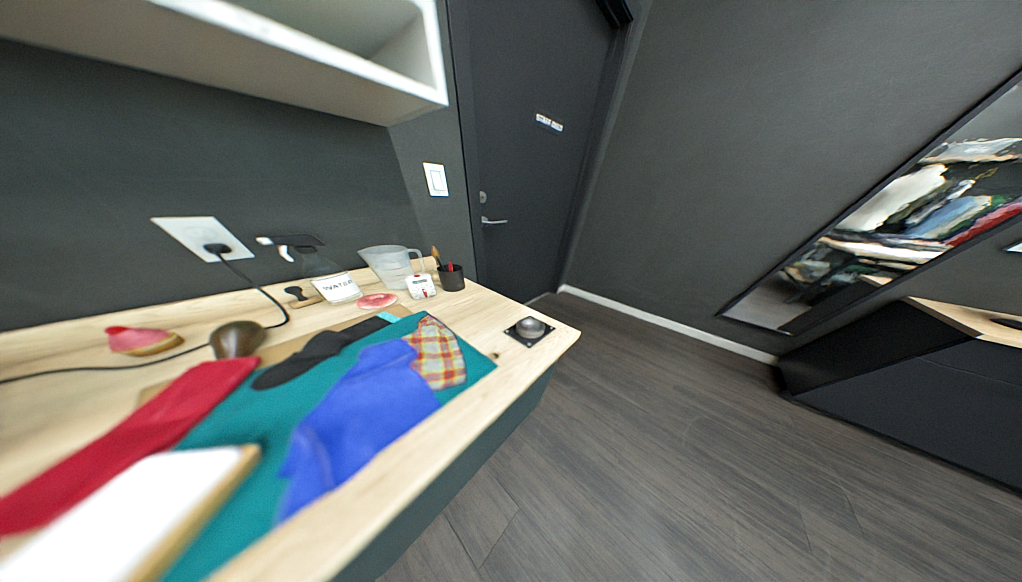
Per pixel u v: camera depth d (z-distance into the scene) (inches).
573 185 53.83
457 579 20.89
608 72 39.20
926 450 32.28
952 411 28.66
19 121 10.27
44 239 12.10
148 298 15.72
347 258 23.76
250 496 8.09
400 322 18.92
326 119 17.14
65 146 11.23
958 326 26.32
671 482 29.05
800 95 31.30
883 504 28.10
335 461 9.18
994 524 26.85
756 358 53.25
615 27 35.22
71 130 11.13
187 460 7.87
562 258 70.42
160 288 15.86
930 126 26.77
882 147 29.41
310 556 6.89
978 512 27.87
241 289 19.01
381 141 20.34
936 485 30.42
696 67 36.01
